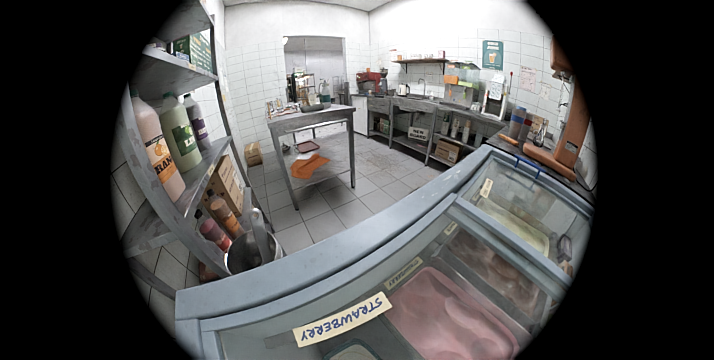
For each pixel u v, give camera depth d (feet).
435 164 7.024
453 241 1.225
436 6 4.082
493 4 2.036
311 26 6.542
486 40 3.348
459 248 1.147
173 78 0.710
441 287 0.869
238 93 6.445
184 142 1.056
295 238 3.814
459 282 0.762
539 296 0.393
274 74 7.085
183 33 0.818
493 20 2.541
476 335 0.453
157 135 0.534
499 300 0.543
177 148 1.007
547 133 2.696
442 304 0.723
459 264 0.864
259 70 6.493
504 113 3.786
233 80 5.925
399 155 7.936
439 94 6.621
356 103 10.097
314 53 18.025
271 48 6.179
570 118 0.548
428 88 7.018
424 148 7.172
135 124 0.231
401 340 0.556
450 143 5.706
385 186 5.699
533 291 0.501
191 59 1.014
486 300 0.559
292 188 4.353
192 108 1.361
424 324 0.655
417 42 6.159
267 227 3.549
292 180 4.716
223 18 3.546
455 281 0.793
